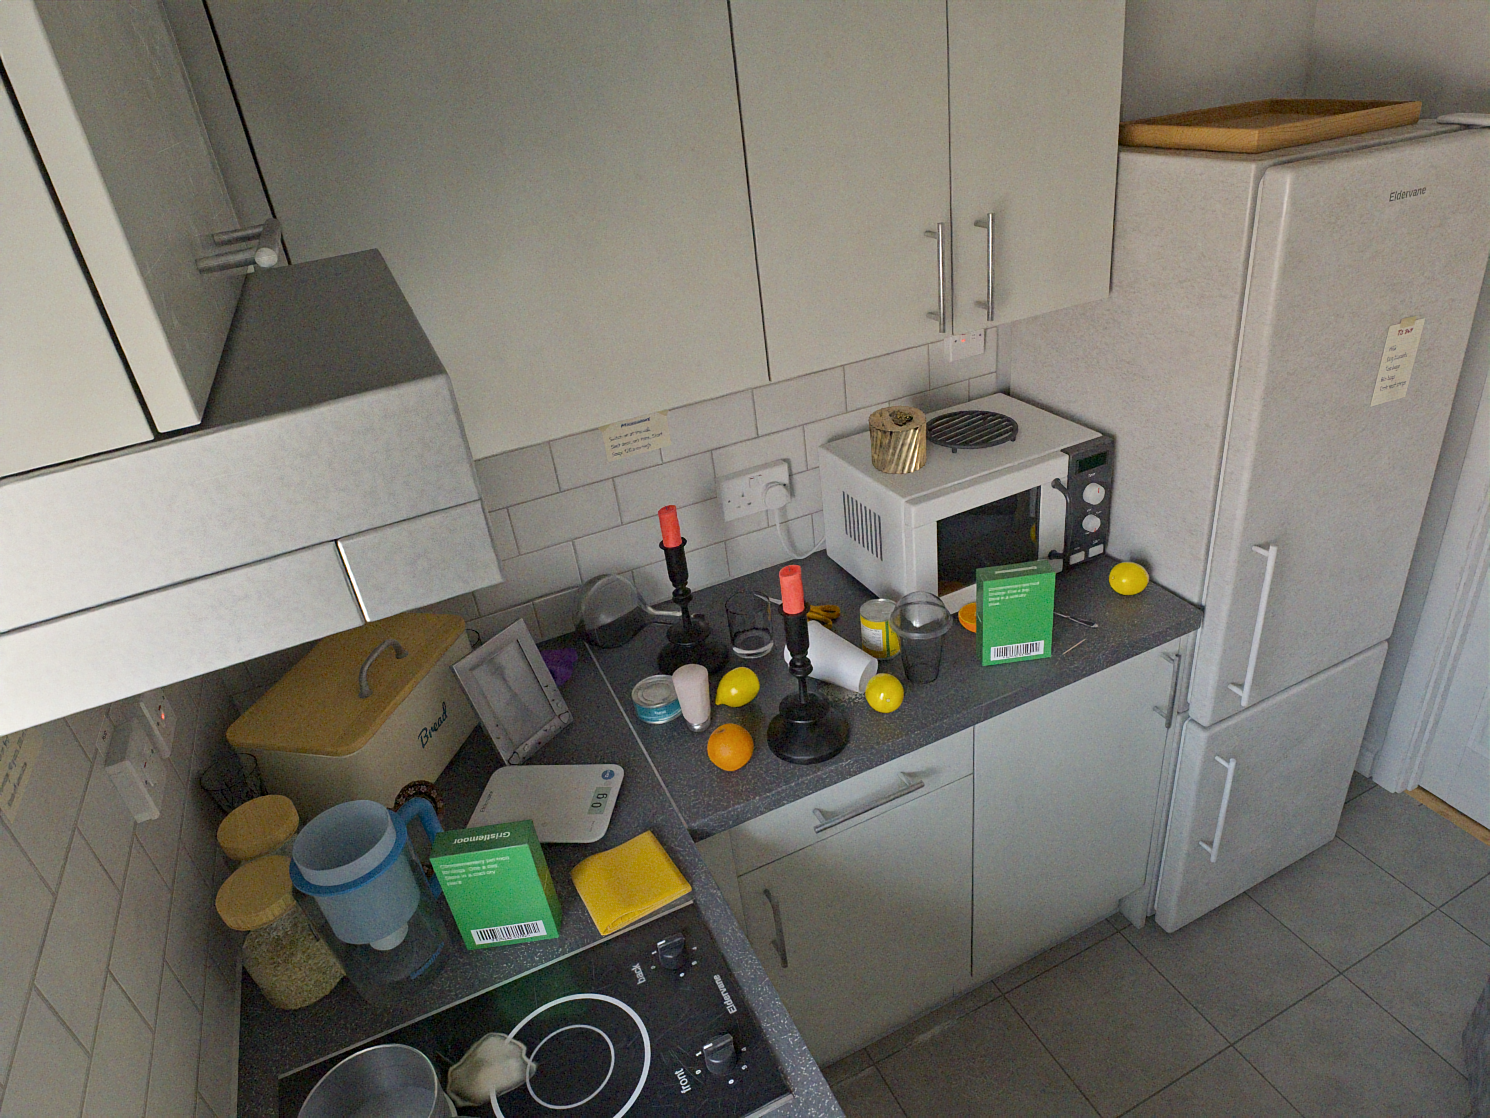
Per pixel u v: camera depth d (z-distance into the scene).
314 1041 1.079
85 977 0.796
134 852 0.987
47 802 0.833
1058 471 1.668
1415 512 1.764
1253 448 1.472
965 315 1.512
